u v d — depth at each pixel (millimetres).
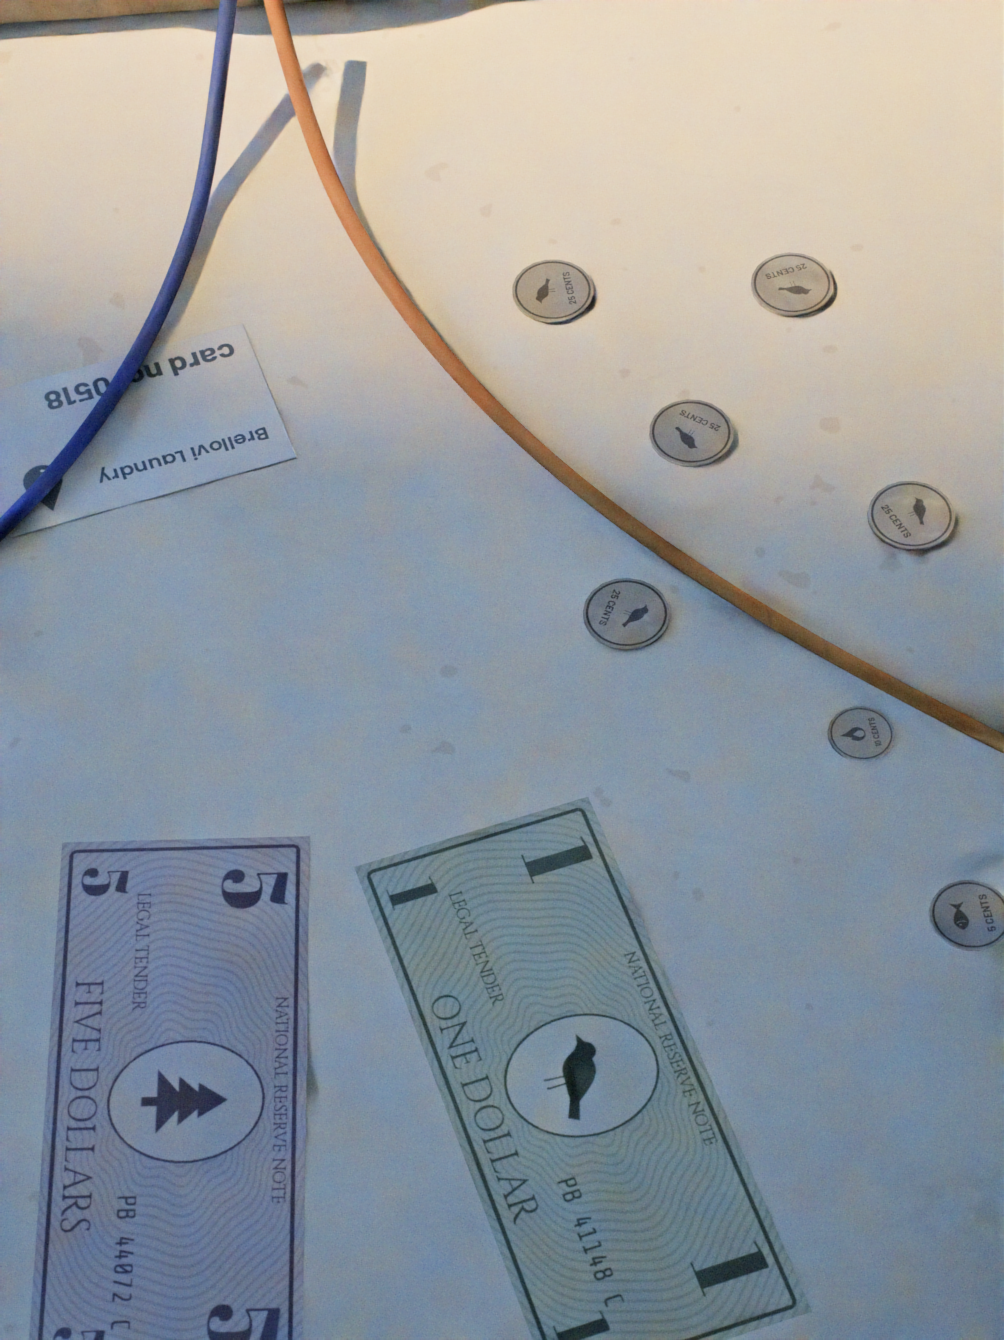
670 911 556
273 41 671
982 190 641
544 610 591
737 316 626
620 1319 516
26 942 557
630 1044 542
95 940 556
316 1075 541
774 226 638
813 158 647
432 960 552
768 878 558
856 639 584
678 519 601
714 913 555
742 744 573
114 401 615
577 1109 536
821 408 613
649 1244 522
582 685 581
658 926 554
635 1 673
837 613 588
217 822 569
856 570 593
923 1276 518
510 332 626
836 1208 525
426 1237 525
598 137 653
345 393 620
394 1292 520
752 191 643
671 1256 521
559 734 576
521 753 574
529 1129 534
